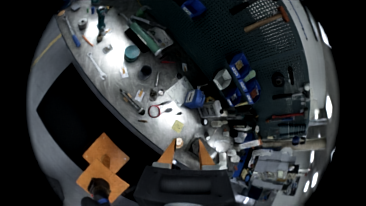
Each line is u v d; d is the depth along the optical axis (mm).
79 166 867
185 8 488
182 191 115
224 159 938
